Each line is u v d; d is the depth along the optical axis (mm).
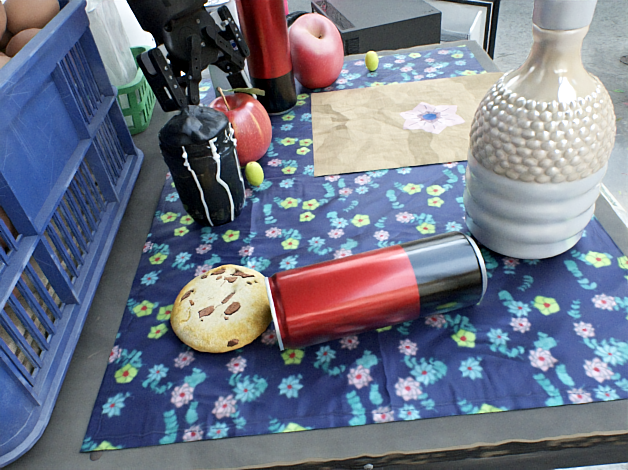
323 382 360
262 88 650
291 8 3590
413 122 620
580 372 344
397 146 583
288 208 520
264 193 545
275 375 369
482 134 382
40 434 342
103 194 517
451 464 332
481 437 318
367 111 655
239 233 498
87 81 506
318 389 357
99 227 492
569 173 358
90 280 448
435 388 347
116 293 455
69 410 368
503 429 321
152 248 496
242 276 422
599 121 349
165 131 451
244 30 611
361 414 339
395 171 548
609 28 2698
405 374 358
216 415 350
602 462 338
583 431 314
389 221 486
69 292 408
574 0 316
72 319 409
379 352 374
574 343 361
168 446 338
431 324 388
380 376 359
